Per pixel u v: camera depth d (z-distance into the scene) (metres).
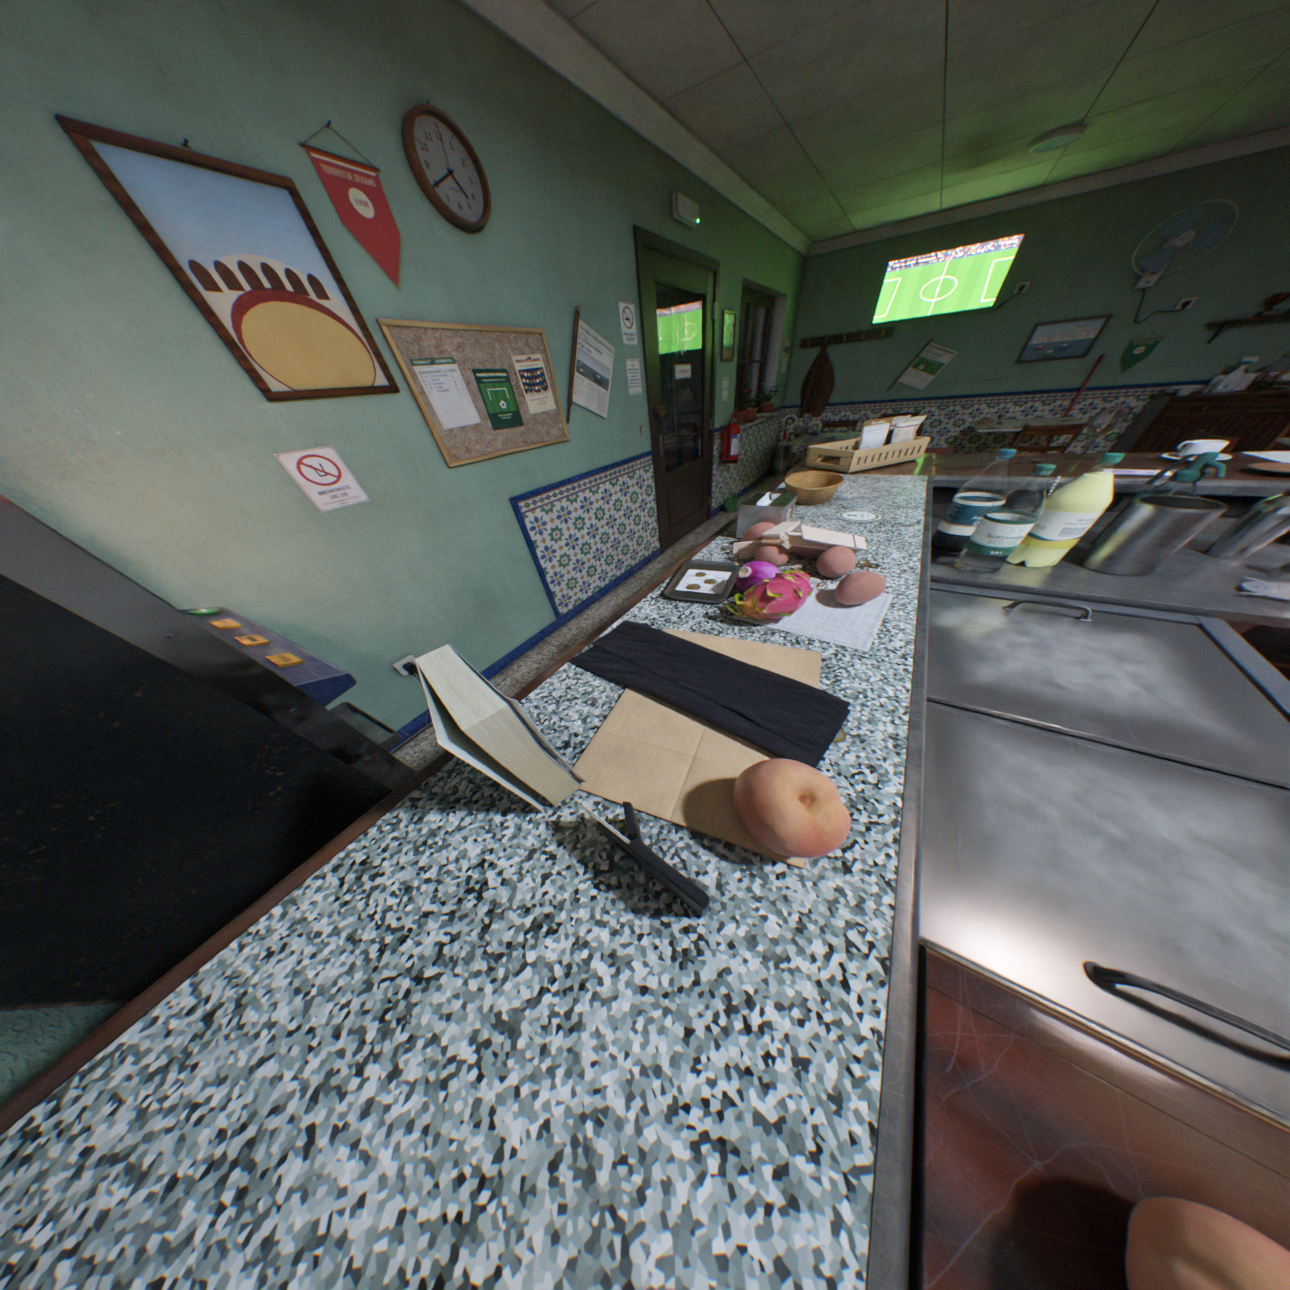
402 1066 0.210
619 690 0.456
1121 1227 0.157
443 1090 0.202
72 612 0.380
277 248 0.861
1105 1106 0.182
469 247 1.189
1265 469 0.879
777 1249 0.157
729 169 2.054
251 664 0.514
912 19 1.270
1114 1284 0.148
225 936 0.272
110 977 0.498
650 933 0.252
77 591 0.378
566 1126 0.188
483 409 1.393
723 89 1.492
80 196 0.659
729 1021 0.214
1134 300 2.907
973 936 0.385
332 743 0.642
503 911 0.270
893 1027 0.206
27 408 0.682
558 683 0.477
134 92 0.669
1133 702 0.594
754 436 4.047
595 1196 0.171
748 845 0.290
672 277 2.055
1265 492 0.864
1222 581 0.816
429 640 1.535
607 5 1.118
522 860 0.298
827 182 2.338
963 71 1.530
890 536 0.779
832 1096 0.189
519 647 1.994
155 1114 0.204
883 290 3.446
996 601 0.865
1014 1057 0.197
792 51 1.347
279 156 0.824
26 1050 0.439
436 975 0.243
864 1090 0.190
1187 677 0.627
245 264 0.830
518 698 0.459
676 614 0.593
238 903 0.601
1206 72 1.688
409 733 1.592
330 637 1.224
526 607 1.950
